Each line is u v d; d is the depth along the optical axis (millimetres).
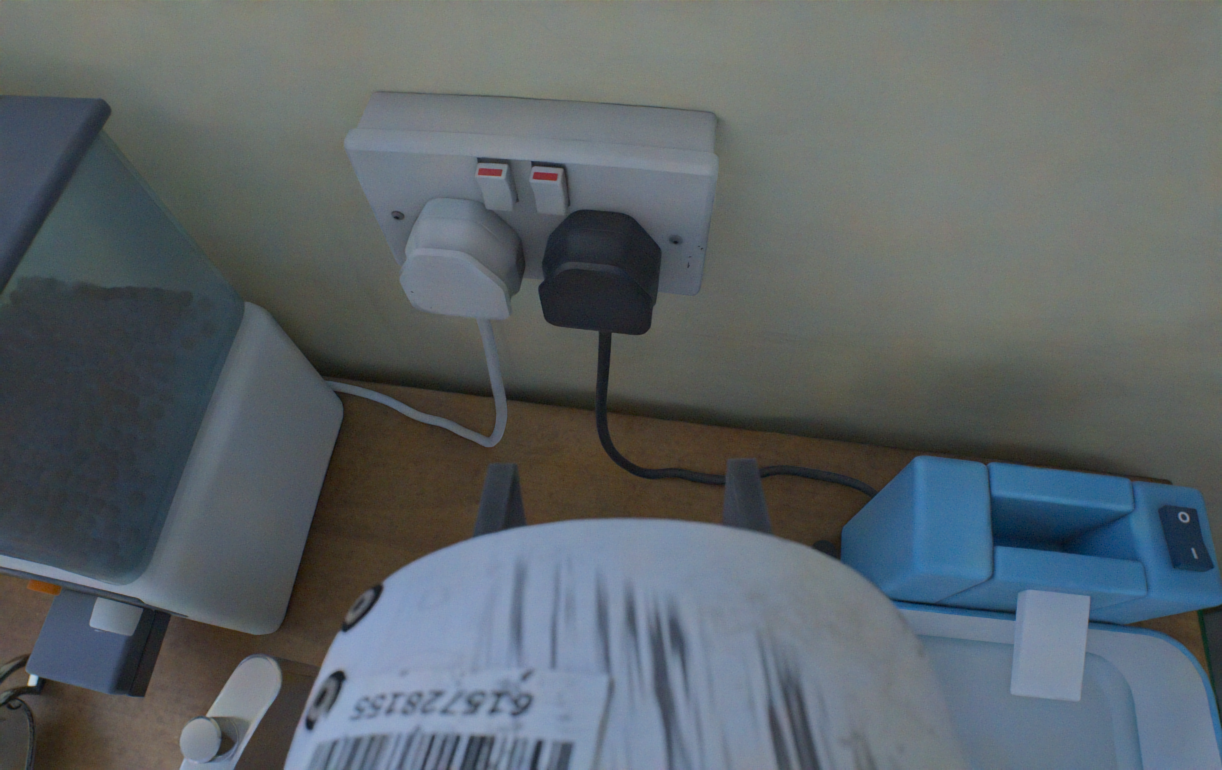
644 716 56
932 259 327
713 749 54
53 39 278
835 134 270
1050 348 374
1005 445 493
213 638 445
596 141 265
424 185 286
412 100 280
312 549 469
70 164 237
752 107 266
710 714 56
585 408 550
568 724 56
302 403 431
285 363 405
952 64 231
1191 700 343
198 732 292
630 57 254
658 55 251
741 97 262
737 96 262
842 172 288
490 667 62
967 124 253
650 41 246
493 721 57
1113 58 216
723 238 341
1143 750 367
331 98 293
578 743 54
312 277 433
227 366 361
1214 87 219
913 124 258
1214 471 477
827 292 366
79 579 318
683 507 471
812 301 375
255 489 387
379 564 463
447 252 279
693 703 57
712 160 256
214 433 348
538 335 457
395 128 274
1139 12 201
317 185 349
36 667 359
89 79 297
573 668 60
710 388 487
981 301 348
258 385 379
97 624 325
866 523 397
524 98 277
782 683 60
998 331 369
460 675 62
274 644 442
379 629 72
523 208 290
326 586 458
